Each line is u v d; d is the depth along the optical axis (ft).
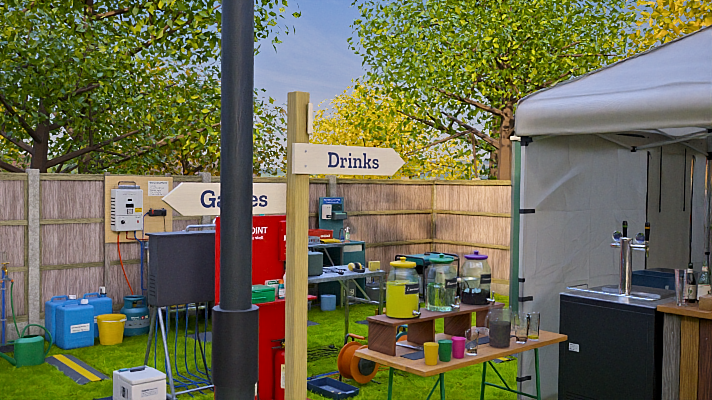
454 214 34.185
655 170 19.064
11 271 21.977
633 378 13.134
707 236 21.267
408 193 34.026
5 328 21.539
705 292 12.691
